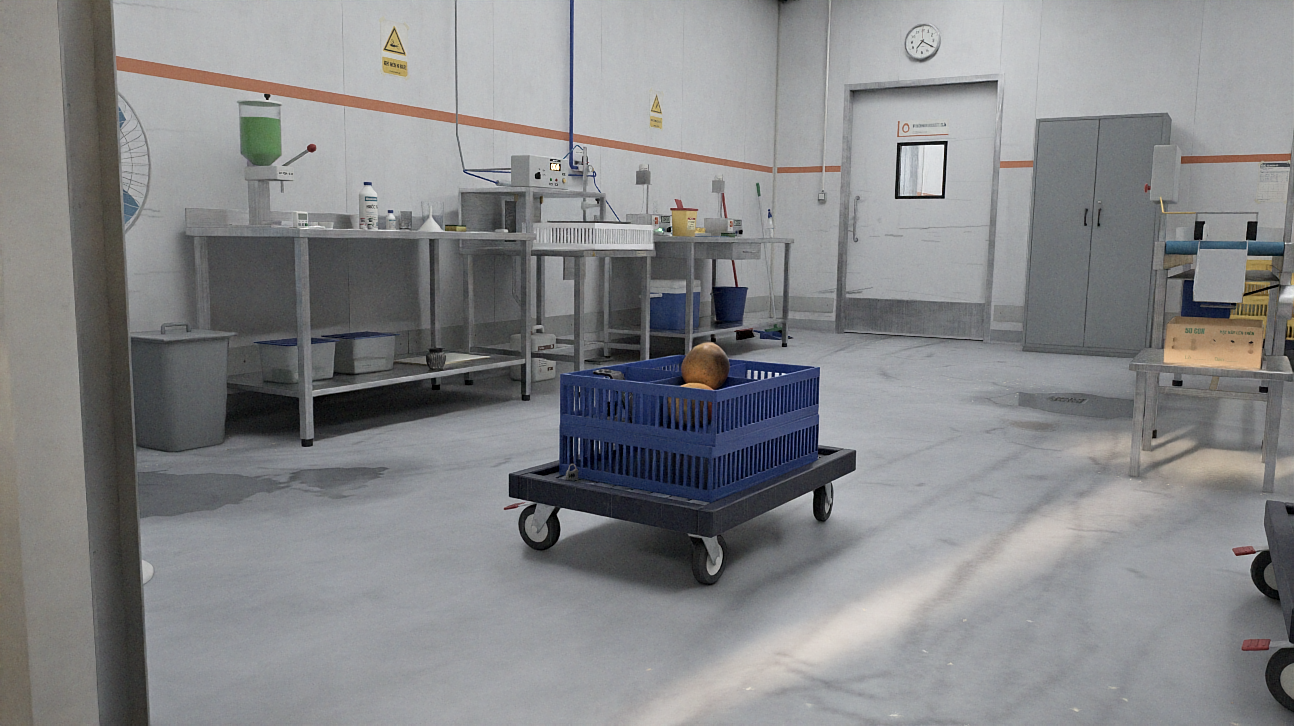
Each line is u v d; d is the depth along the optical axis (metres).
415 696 1.835
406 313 5.446
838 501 3.259
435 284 5.436
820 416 4.847
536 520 2.681
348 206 5.039
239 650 2.027
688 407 2.459
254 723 1.725
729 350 7.723
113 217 1.565
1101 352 7.661
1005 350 8.001
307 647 2.046
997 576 2.543
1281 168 7.376
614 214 7.139
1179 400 5.511
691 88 7.953
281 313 4.740
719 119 8.404
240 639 2.082
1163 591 2.449
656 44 7.448
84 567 1.542
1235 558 2.717
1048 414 4.995
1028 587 2.464
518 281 6.259
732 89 8.566
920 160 13.479
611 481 2.617
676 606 2.304
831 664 1.999
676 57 7.714
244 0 4.439
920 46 8.600
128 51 4.005
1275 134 7.375
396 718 1.750
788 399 2.761
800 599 2.360
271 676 1.910
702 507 2.338
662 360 3.076
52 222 1.461
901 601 2.356
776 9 9.200
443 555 2.650
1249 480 3.633
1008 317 8.469
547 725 1.732
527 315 5.141
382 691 1.853
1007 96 8.300
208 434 3.964
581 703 1.816
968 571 2.579
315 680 1.895
